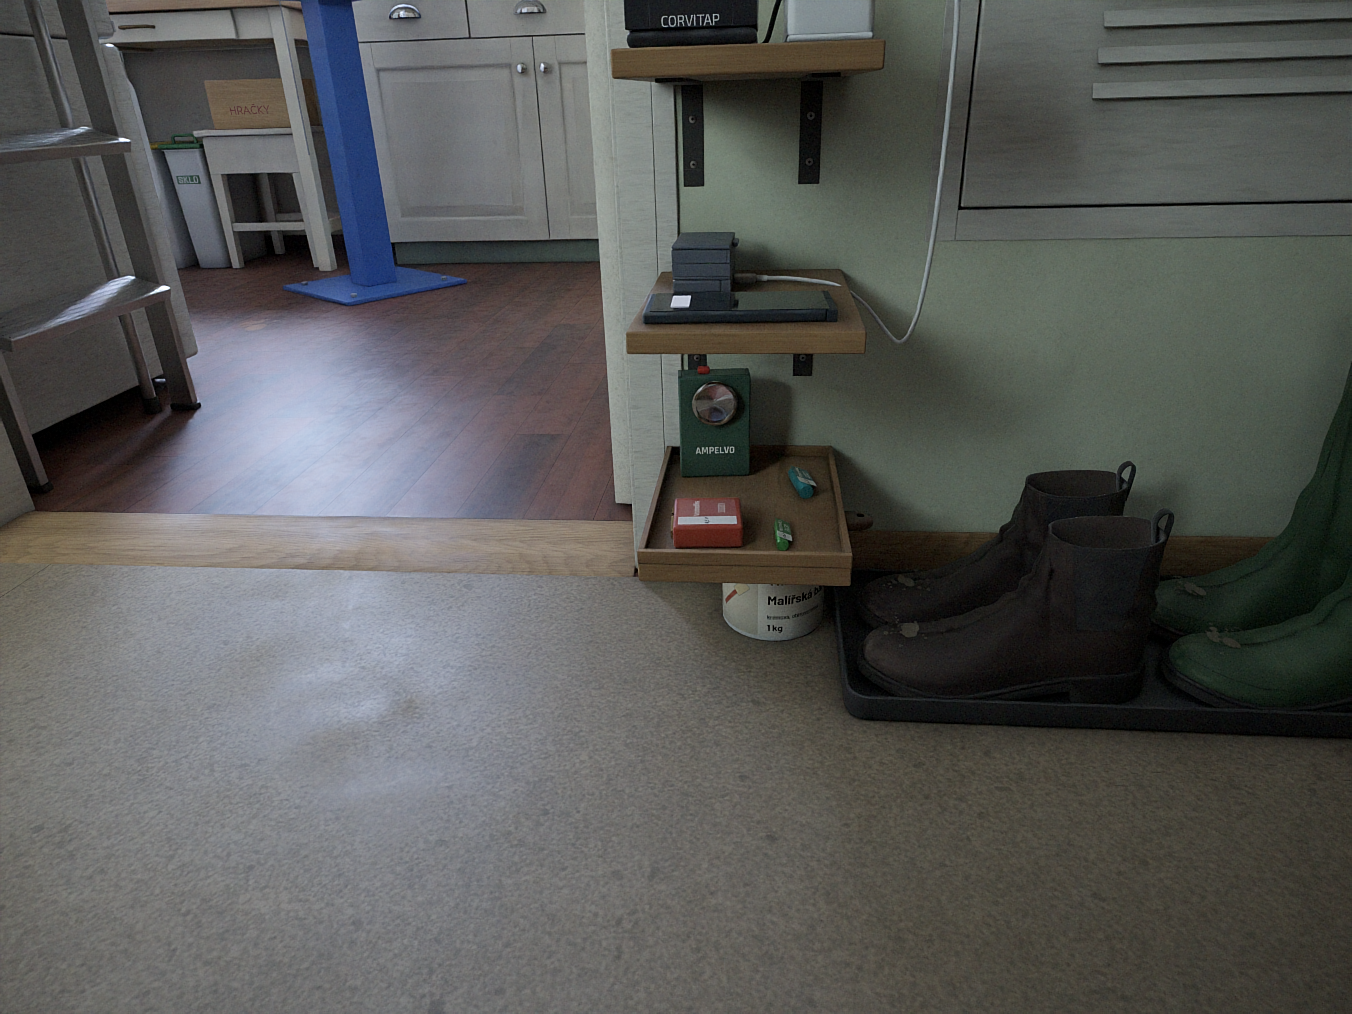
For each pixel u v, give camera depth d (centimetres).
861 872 63.6
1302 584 84.9
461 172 289.8
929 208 82.9
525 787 72.4
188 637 94.5
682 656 88.7
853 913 60.5
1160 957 56.8
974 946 57.9
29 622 98.2
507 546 110.9
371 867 65.3
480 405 163.6
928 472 94.3
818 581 73.0
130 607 100.5
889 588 90.3
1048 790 70.5
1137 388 88.3
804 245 85.4
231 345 210.5
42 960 58.9
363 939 59.7
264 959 58.5
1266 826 66.4
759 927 59.7
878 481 95.2
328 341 211.4
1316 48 74.1
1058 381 88.8
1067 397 89.4
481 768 74.6
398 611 98.1
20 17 140.1
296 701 83.8
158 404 165.0
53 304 136.9
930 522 96.7
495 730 79.1
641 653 89.4
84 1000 56.2
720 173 83.4
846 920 60.0
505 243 304.2
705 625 93.7
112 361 160.9
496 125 282.6
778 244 85.6
